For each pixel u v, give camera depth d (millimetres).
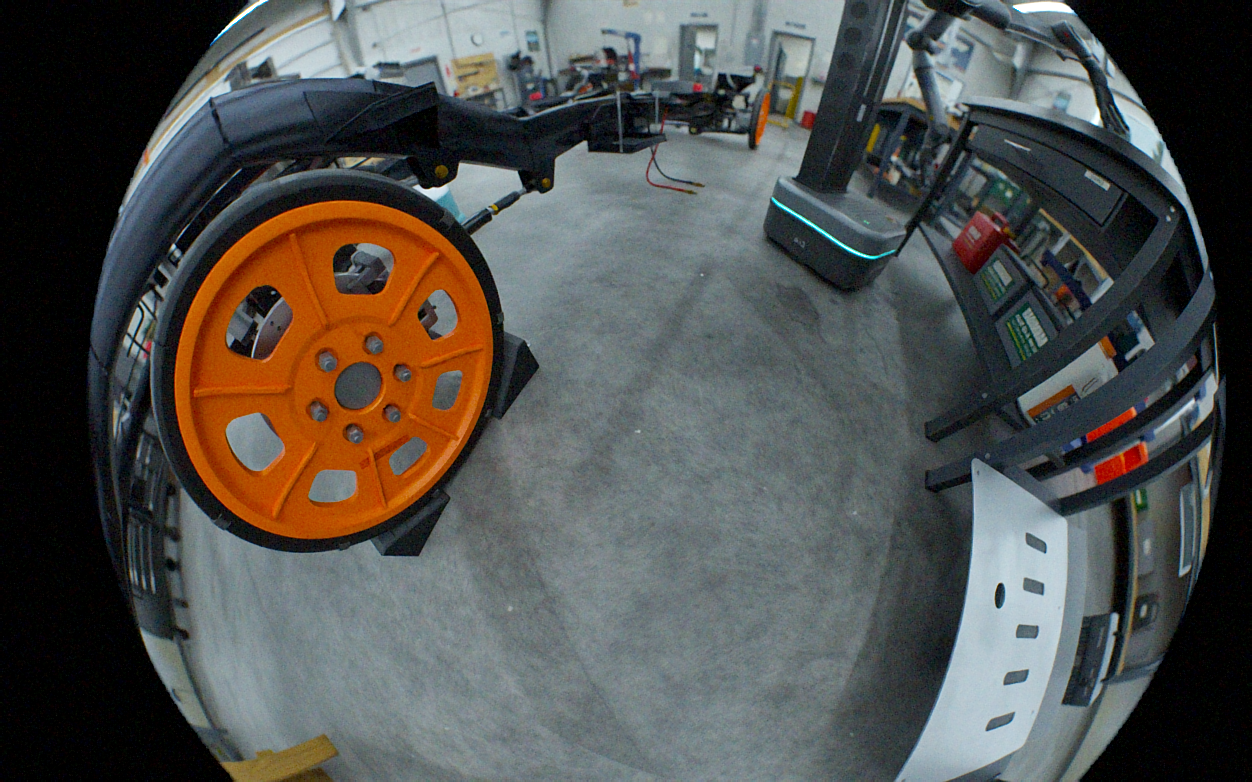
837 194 700
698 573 422
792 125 3675
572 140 680
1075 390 179
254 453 429
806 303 749
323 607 282
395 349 297
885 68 293
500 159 457
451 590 377
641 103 856
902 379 626
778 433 549
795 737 248
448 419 438
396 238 226
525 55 3233
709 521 467
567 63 3971
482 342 443
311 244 131
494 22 2036
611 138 848
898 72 1849
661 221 960
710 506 480
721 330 680
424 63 1831
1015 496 258
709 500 485
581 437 541
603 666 338
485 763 195
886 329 720
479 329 426
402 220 213
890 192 1729
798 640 352
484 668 311
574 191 1150
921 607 344
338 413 232
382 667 258
